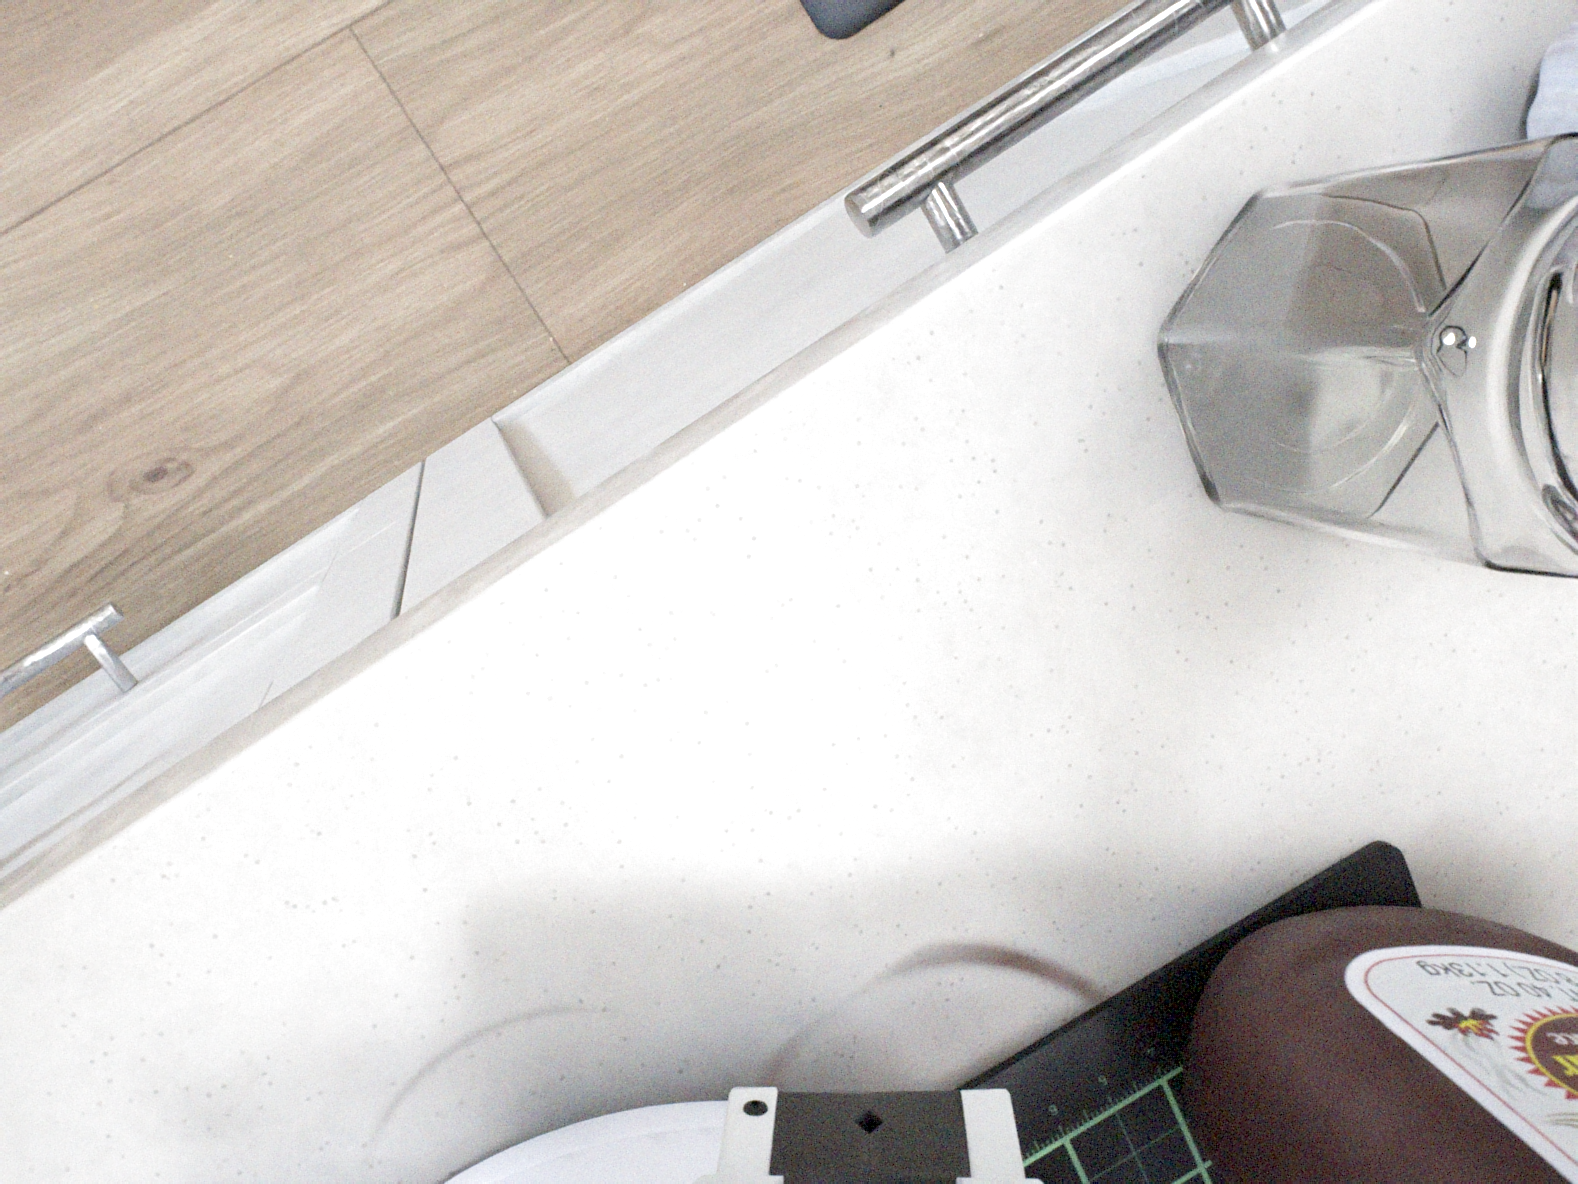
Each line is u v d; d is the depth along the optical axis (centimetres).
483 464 74.0
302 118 106.9
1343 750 30.9
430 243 110.7
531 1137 27.7
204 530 110.1
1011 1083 29.8
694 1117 26.3
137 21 103.1
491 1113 27.4
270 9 105.2
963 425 27.5
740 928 28.1
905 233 66.7
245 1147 26.4
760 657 27.2
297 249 108.4
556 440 72.4
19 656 108.4
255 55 105.4
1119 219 27.6
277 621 68.0
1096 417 28.1
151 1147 25.9
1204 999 29.1
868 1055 29.3
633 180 113.7
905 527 27.5
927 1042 29.6
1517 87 29.2
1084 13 120.6
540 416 89.9
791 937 28.4
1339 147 28.5
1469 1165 22.0
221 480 109.8
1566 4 29.2
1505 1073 23.7
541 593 26.0
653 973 27.8
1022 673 28.7
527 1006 27.3
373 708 25.6
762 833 27.9
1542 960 28.7
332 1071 26.5
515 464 65.9
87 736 66.7
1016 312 27.3
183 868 25.2
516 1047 27.3
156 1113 25.8
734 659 27.1
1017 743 28.9
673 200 114.8
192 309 107.3
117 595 109.4
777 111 115.6
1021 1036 30.1
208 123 105.4
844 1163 13.1
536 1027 27.4
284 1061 26.3
